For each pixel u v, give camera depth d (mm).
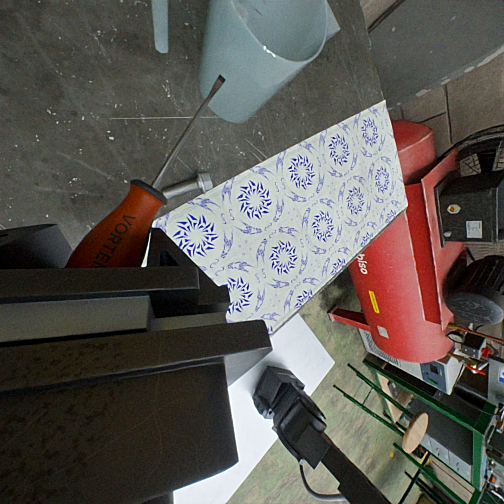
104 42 165
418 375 1491
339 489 281
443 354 1122
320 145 293
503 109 801
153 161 198
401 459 2973
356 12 292
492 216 607
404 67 829
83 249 77
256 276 272
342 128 309
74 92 162
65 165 166
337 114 301
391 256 886
